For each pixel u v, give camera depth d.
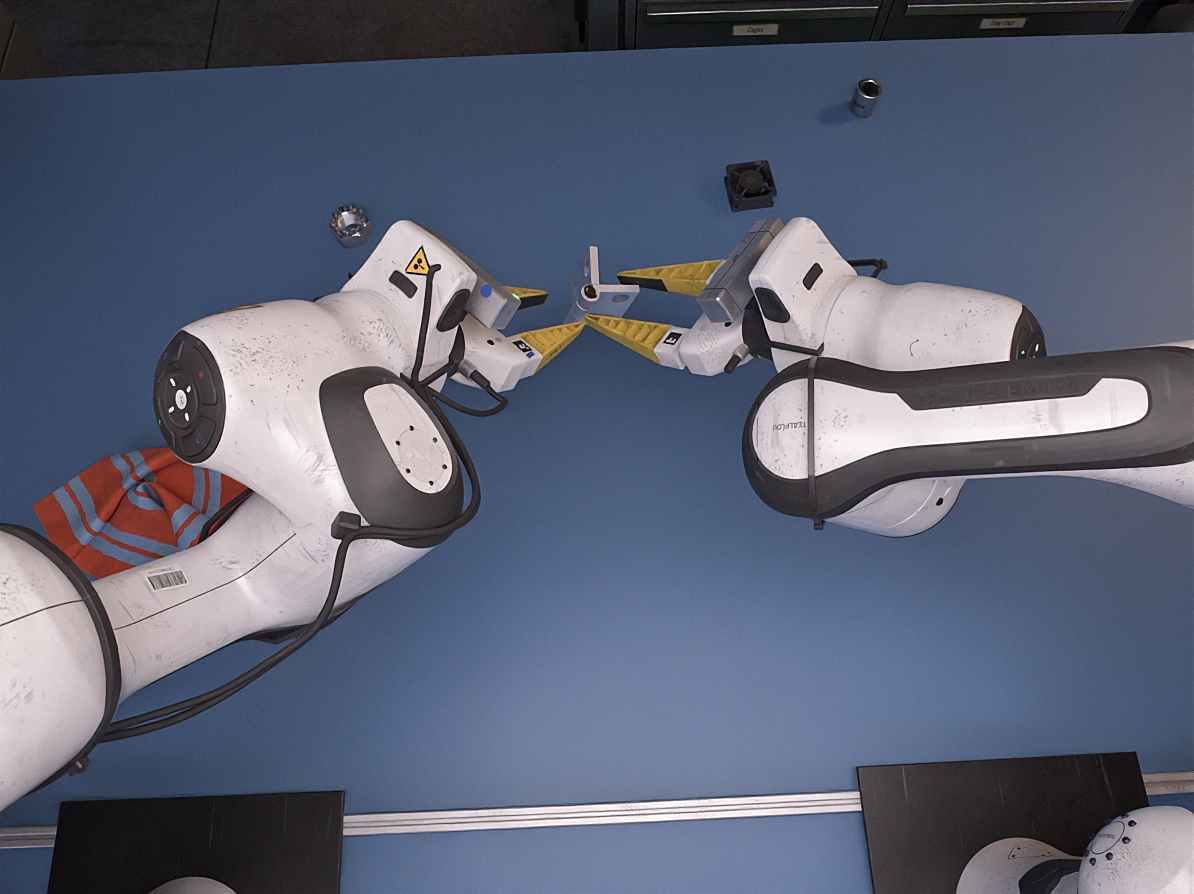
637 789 0.874
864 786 0.849
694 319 1.074
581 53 1.237
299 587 0.493
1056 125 1.183
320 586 0.491
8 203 1.151
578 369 1.050
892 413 0.470
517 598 0.947
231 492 0.993
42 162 1.175
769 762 0.883
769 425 0.505
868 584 0.950
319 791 0.876
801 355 0.610
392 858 0.853
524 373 0.661
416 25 2.311
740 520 0.978
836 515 0.511
